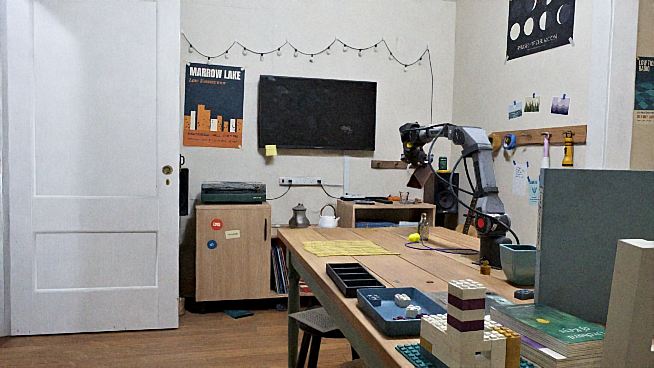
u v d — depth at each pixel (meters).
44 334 2.750
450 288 0.656
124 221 2.771
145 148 2.780
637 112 4.398
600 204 0.901
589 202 0.904
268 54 3.596
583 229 0.908
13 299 2.678
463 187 3.785
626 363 0.561
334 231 1.978
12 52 2.606
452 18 3.923
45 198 2.682
